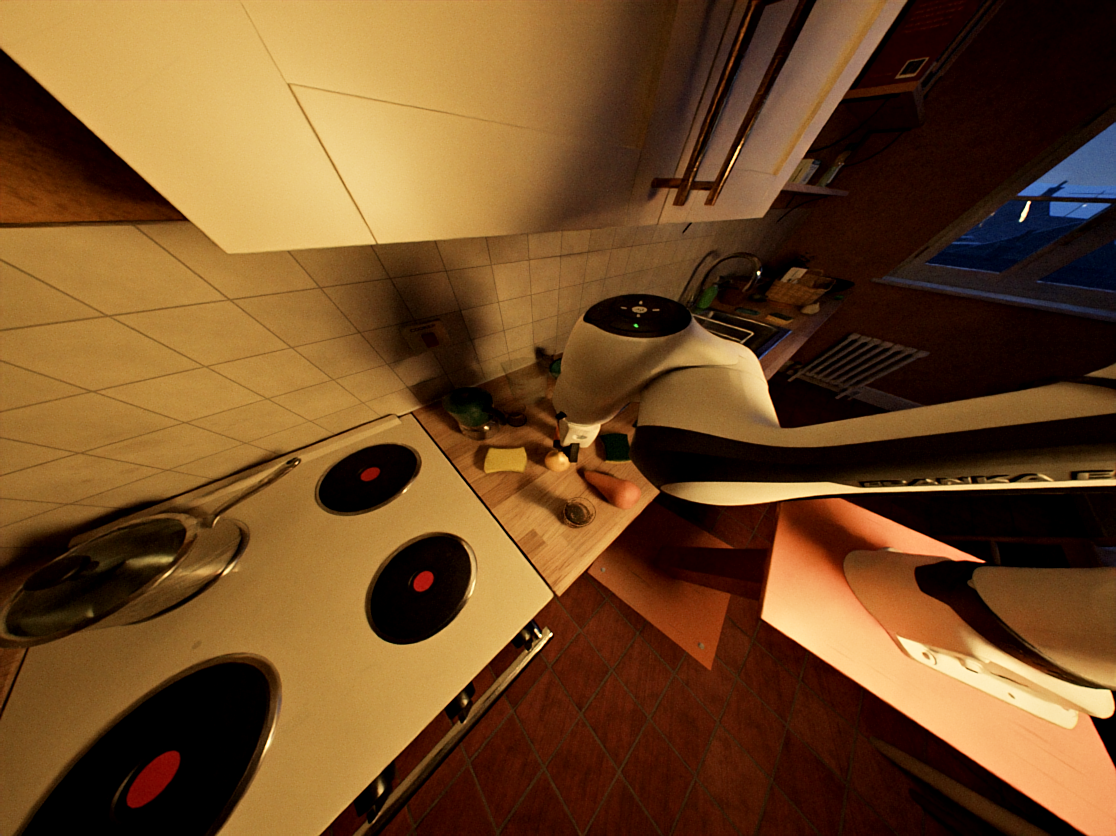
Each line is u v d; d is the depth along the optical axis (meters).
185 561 0.327
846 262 1.609
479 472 0.514
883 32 0.304
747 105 0.262
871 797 0.663
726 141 0.281
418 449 0.551
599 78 0.165
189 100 0.089
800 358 2.110
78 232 0.225
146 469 0.384
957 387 1.604
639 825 0.622
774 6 0.197
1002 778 0.251
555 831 0.613
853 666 0.308
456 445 0.565
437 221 0.161
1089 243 1.152
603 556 1.067
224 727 0.262
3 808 0.228
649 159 0.227
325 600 0.349
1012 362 1.407
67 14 0.071
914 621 0.311
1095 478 0.074
